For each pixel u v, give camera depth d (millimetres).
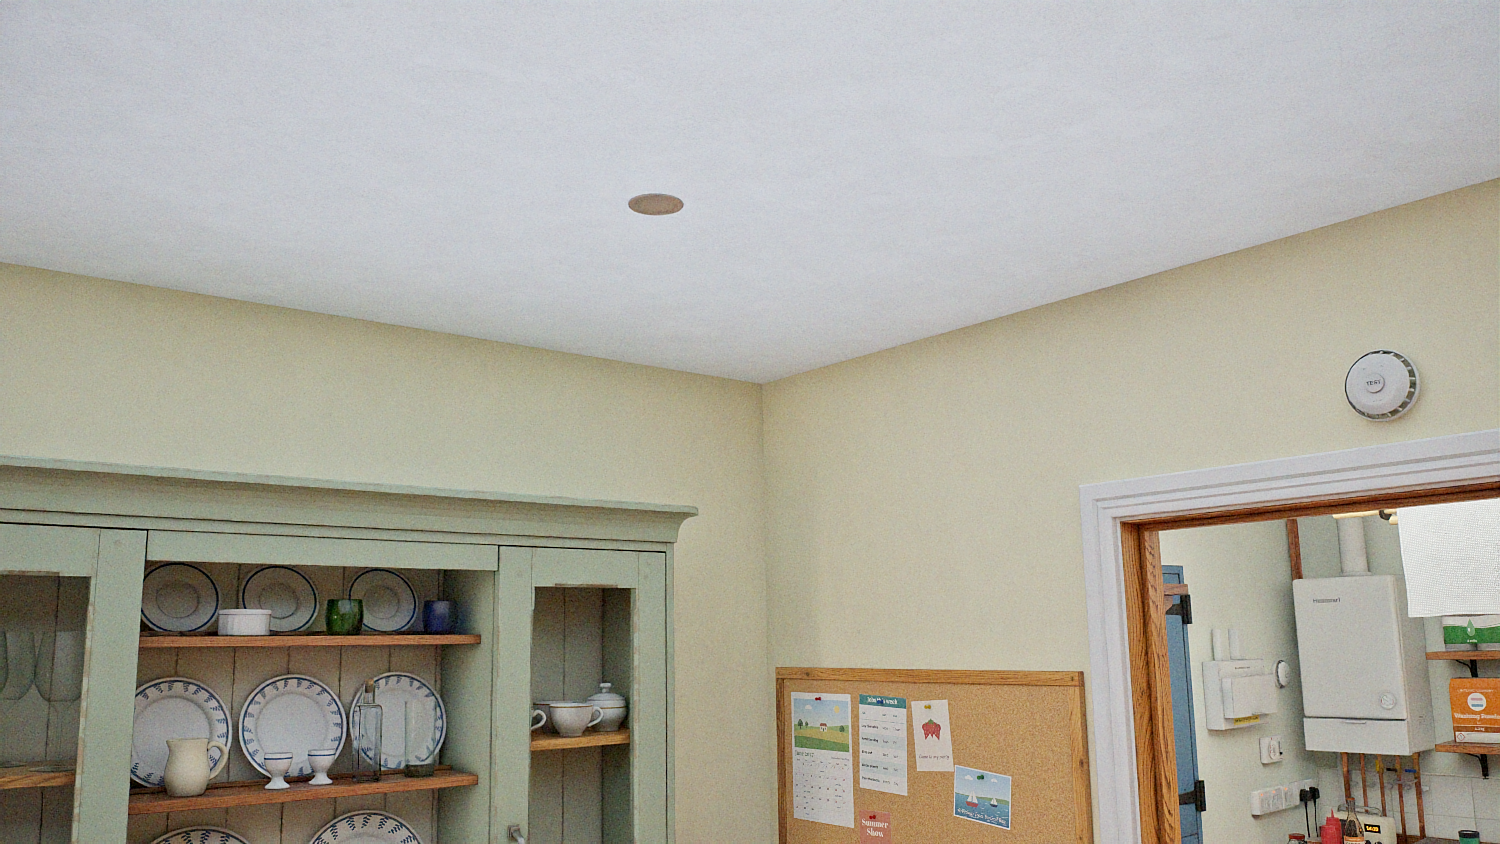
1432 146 1552
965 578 2396
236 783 1959
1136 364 2127
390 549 2021
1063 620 2193
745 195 1708
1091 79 1357
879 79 1352
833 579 2713
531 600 2179
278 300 2186
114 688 1700
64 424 1947
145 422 2034
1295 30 1243
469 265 2005
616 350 2626
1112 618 2091
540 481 2538
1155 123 1479
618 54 1282
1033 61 1312
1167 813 2044
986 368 2413
